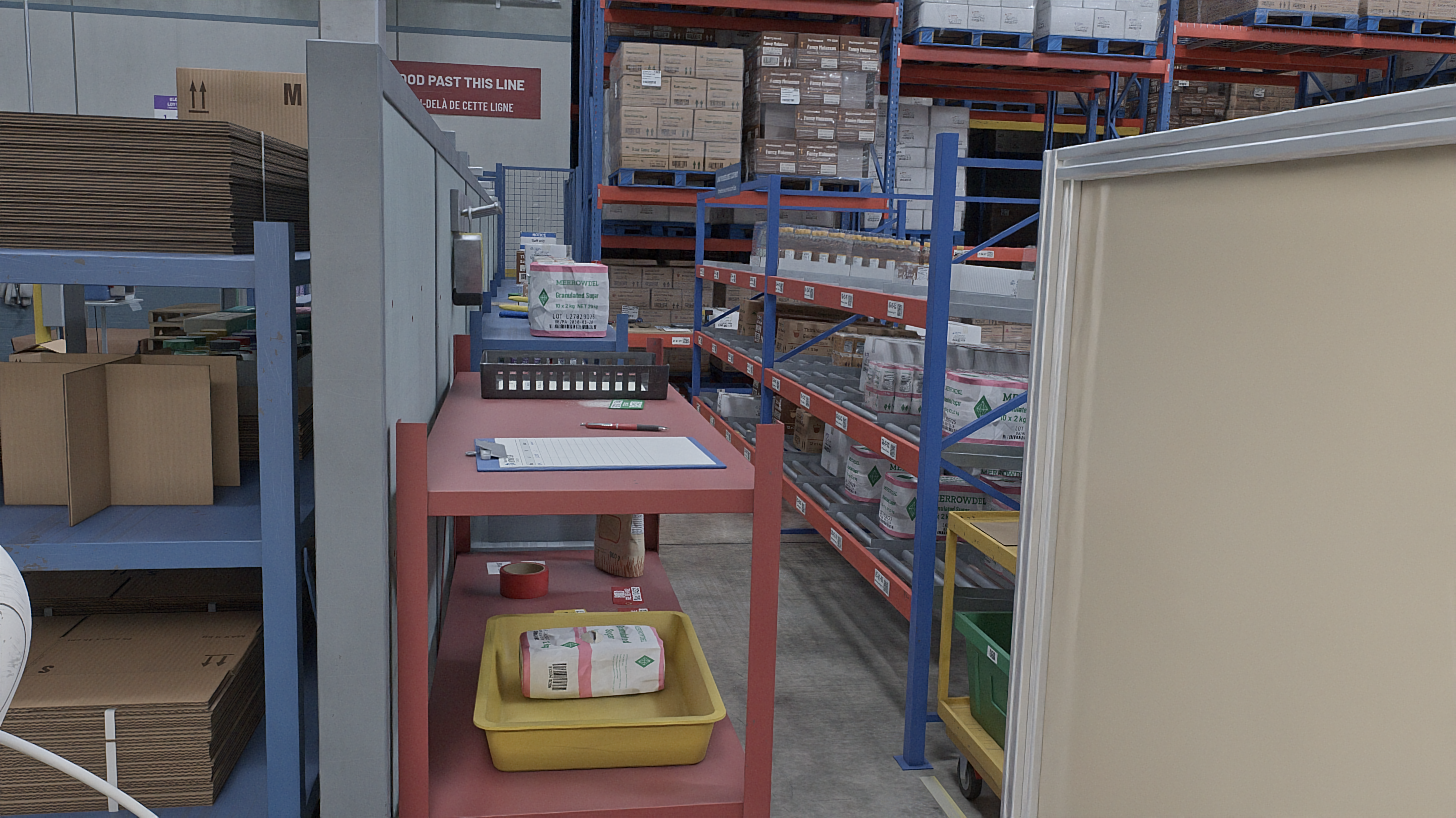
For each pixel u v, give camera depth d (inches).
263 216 62.58
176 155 56.23
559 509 54.54
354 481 49.29
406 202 61.09
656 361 103.22
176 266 48.02
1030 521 31.49
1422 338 18.98
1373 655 20.02
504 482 55.74
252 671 61.99
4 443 54.69
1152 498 26.94
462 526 102.35
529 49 467.59
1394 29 434.76
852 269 265.87
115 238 56.40
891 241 268.23
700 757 62.00
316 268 47.83
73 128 55.48
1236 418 23.83
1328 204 21.18
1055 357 31.10
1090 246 29.90
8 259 46.92
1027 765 32.67
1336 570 20.92
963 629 136.06
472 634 81.36
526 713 67.77
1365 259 20.25
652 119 380.24
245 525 52.55
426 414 75.19
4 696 18.65
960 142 454.02
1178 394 25.91
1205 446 24.89
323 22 48.14
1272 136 21.81
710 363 483.54
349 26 48.33
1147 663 27.12
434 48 461.45
